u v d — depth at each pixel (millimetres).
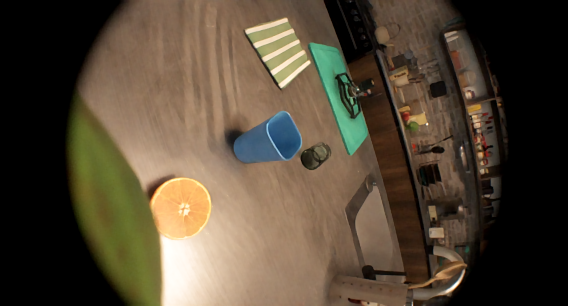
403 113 1994
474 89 1852
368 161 813
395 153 2053
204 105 298
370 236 905
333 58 733
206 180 276
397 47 2233
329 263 458
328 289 434
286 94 467
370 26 1965
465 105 1742
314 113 551
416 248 2149
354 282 416
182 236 208
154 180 225
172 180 212
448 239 2400
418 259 2161
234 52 367
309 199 450
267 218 345
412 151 2111
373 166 851
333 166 570
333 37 825
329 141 584
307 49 605
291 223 388
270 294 313
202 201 235
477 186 1974
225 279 263
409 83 2267
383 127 2061
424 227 2024
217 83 324
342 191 581
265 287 309
